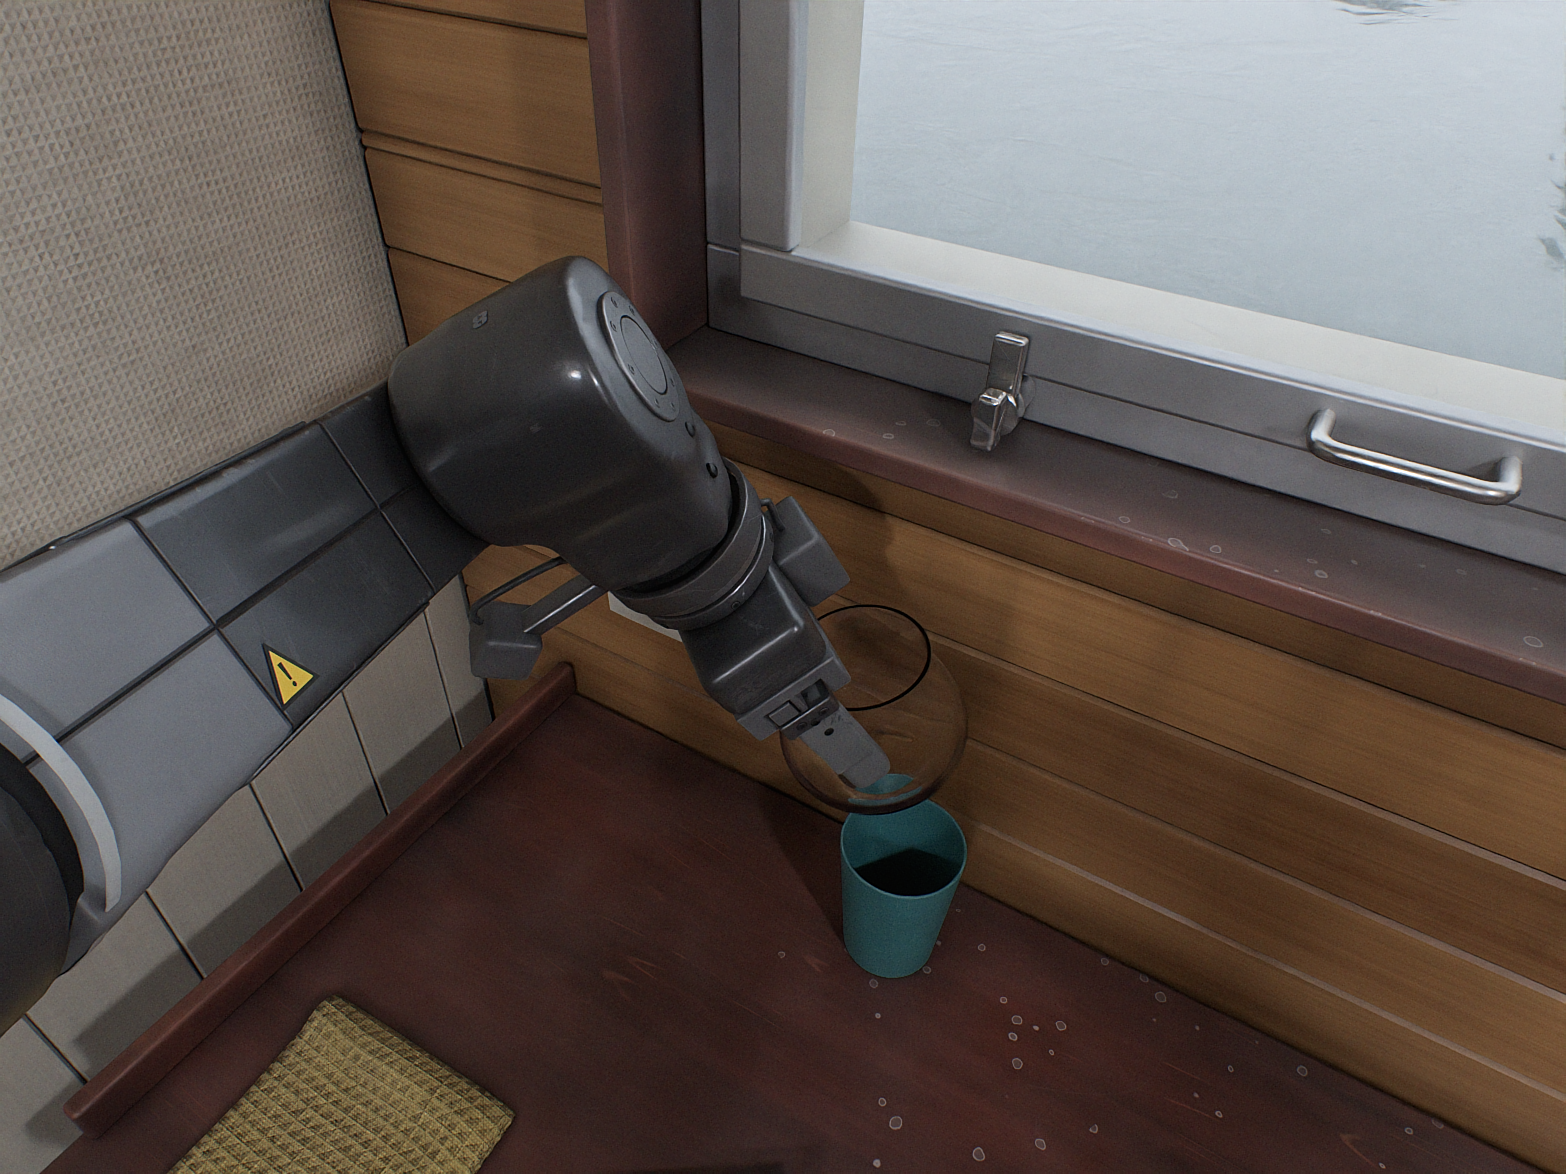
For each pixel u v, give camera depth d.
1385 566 0.381
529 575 0.387
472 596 0.821
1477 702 0.430
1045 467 0.430
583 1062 0.582
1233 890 0.561
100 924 0.177
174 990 0.704
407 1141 0.542
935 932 0.602
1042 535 0.499
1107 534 0.401
